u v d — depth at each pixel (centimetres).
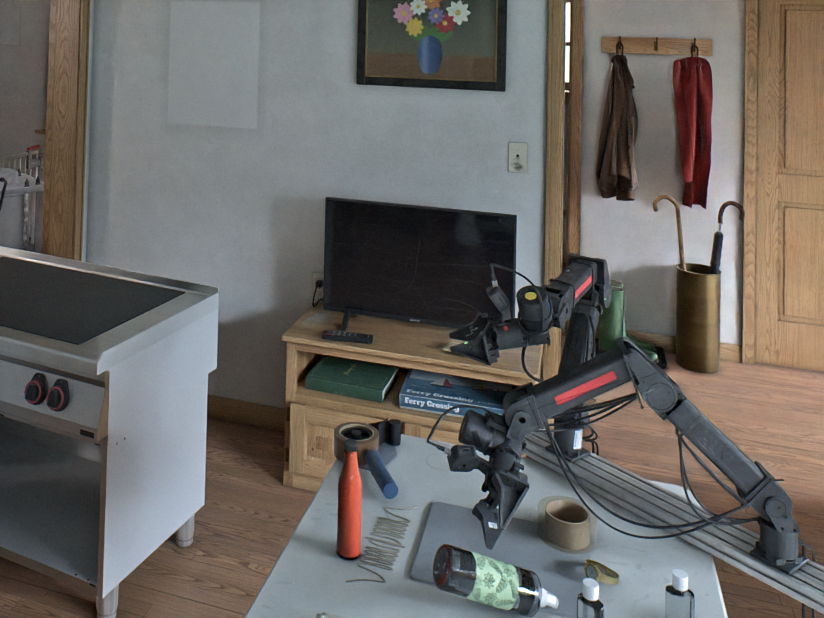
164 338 260.4
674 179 459.5
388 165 347.6
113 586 239.2
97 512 271.1
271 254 362.8
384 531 163.7
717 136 453.4
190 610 247.0
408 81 343.3
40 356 240.9
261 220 364.8
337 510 170.4
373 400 311.0
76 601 249.5
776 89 445.2
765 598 258.8
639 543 162.0
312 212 357.5
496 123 334.0
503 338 174.9
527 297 173.7
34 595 251.7
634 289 464.1
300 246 358.7
